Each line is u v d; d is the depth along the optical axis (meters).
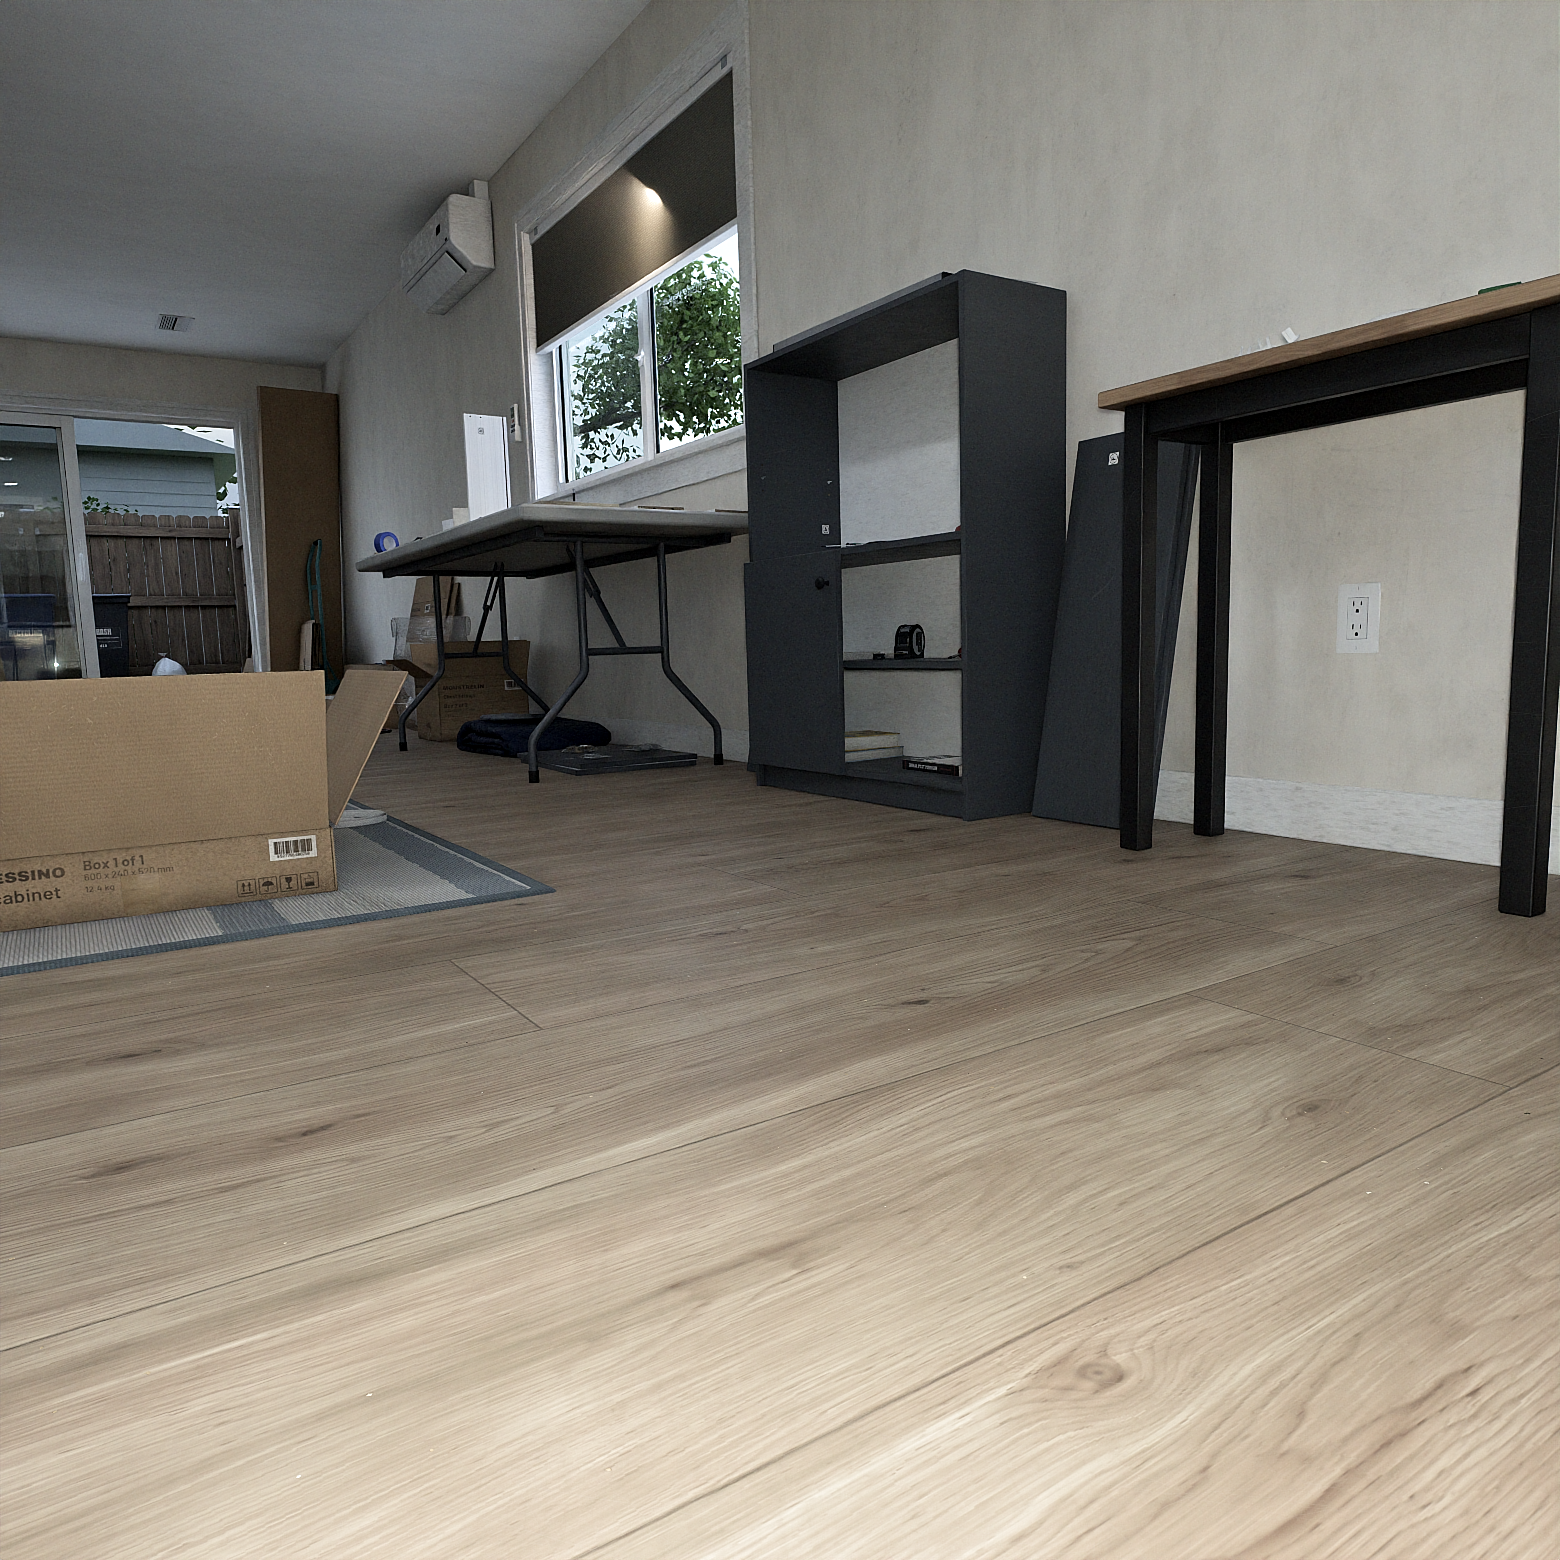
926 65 2.538
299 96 4.090
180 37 3.673
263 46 3.746
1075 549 2.219
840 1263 0.654
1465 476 1.665
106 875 1.563
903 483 2.715
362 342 6.920
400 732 4.249
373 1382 0.559
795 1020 1.080
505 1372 0.564
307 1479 0.493
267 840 1.661
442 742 4.629
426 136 4.442
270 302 6.449
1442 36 1.631
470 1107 0.895
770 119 3.067
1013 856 1.858
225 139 4.408
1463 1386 0.531
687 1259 0.663
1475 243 1.622
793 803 2.553
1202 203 1.987
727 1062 0.976
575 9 3.590
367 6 3.535
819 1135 0.826
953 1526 0.457
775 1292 0.627
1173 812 2.149
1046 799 2.230
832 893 1.624
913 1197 0.730
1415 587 1.741
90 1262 0.678
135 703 1.483
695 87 3.415
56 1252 0.691
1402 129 1.691
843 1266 0.651
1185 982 1.161
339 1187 0.766
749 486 2.785
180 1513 0.475
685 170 3.530
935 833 2.101
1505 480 1.619
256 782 1.611
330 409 7.564
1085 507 2.205
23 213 5.059
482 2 3.534
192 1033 1.093
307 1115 0.889
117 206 5.019
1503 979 1.138
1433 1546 0.438
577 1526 0.463
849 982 1.196
